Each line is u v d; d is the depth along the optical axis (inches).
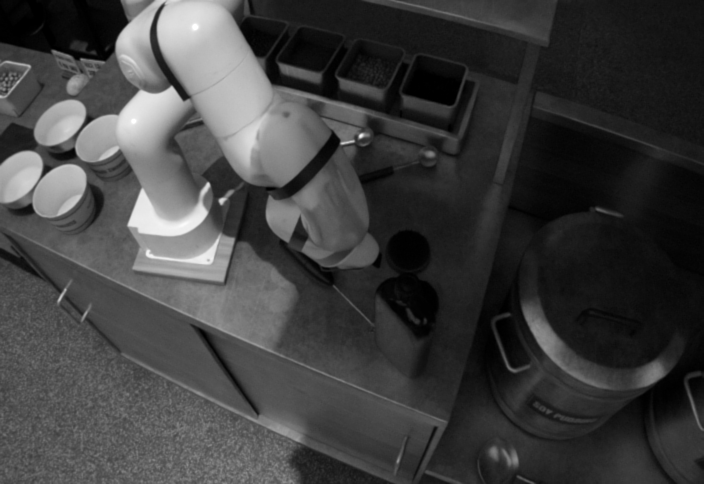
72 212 35.31
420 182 38.26
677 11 101.66
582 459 41.86
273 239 36.37
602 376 31.58
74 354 68.42
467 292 33.74
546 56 94.17
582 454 42.07
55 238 37.31
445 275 34.43
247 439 62.26
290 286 34.52
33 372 67.18
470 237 35.78
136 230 33.47
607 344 32.35
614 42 96.22
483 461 41.61
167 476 60.13
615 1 103.26
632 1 103.34
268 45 43.96
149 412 64.19
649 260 35.25
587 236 36.47
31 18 110.51
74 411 64.35
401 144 40.14
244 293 34.40
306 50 42.91
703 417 34.01
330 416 44.72
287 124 19.56
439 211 36.94
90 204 37.02
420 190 37.91
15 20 100.68
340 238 22.21
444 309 33.23
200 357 44.48
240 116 19.68
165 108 27.54
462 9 28.33
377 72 41.22
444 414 29.92
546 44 27.07
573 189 49.08
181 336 41.32
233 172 39.51
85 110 40.80
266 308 33.80
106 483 59.69
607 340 32.48
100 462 61.00
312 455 61.06
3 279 74.94
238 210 37.01
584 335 32.77
